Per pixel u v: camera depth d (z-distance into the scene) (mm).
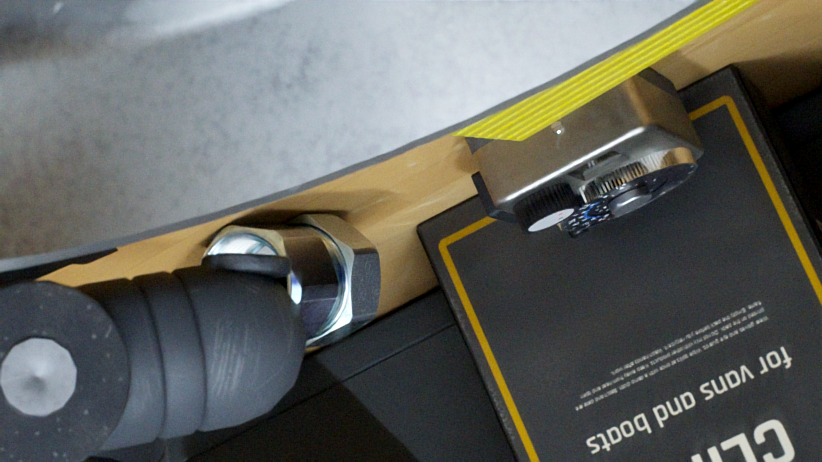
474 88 240
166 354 237
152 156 229
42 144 221
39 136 221
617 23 237
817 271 436
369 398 549
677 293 446
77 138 224
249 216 401
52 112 223
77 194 223
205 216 233
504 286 459
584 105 395
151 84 230
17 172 219
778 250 439
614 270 451
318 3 238
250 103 235
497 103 240
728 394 440
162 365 237
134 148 228
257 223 409
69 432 231
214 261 248
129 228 227
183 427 243
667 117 410
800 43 458
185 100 232
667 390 444
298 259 394
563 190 402
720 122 447
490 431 535
